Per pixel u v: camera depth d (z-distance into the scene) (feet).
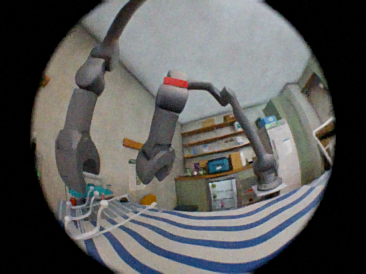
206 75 3.449
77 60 0.621
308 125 1.705
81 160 0.273
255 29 0.986
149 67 2.788
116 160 1.825
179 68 3.056
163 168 0.806
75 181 0.204
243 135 5.440
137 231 0.370
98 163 0.474
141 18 0.944
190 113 6.270
